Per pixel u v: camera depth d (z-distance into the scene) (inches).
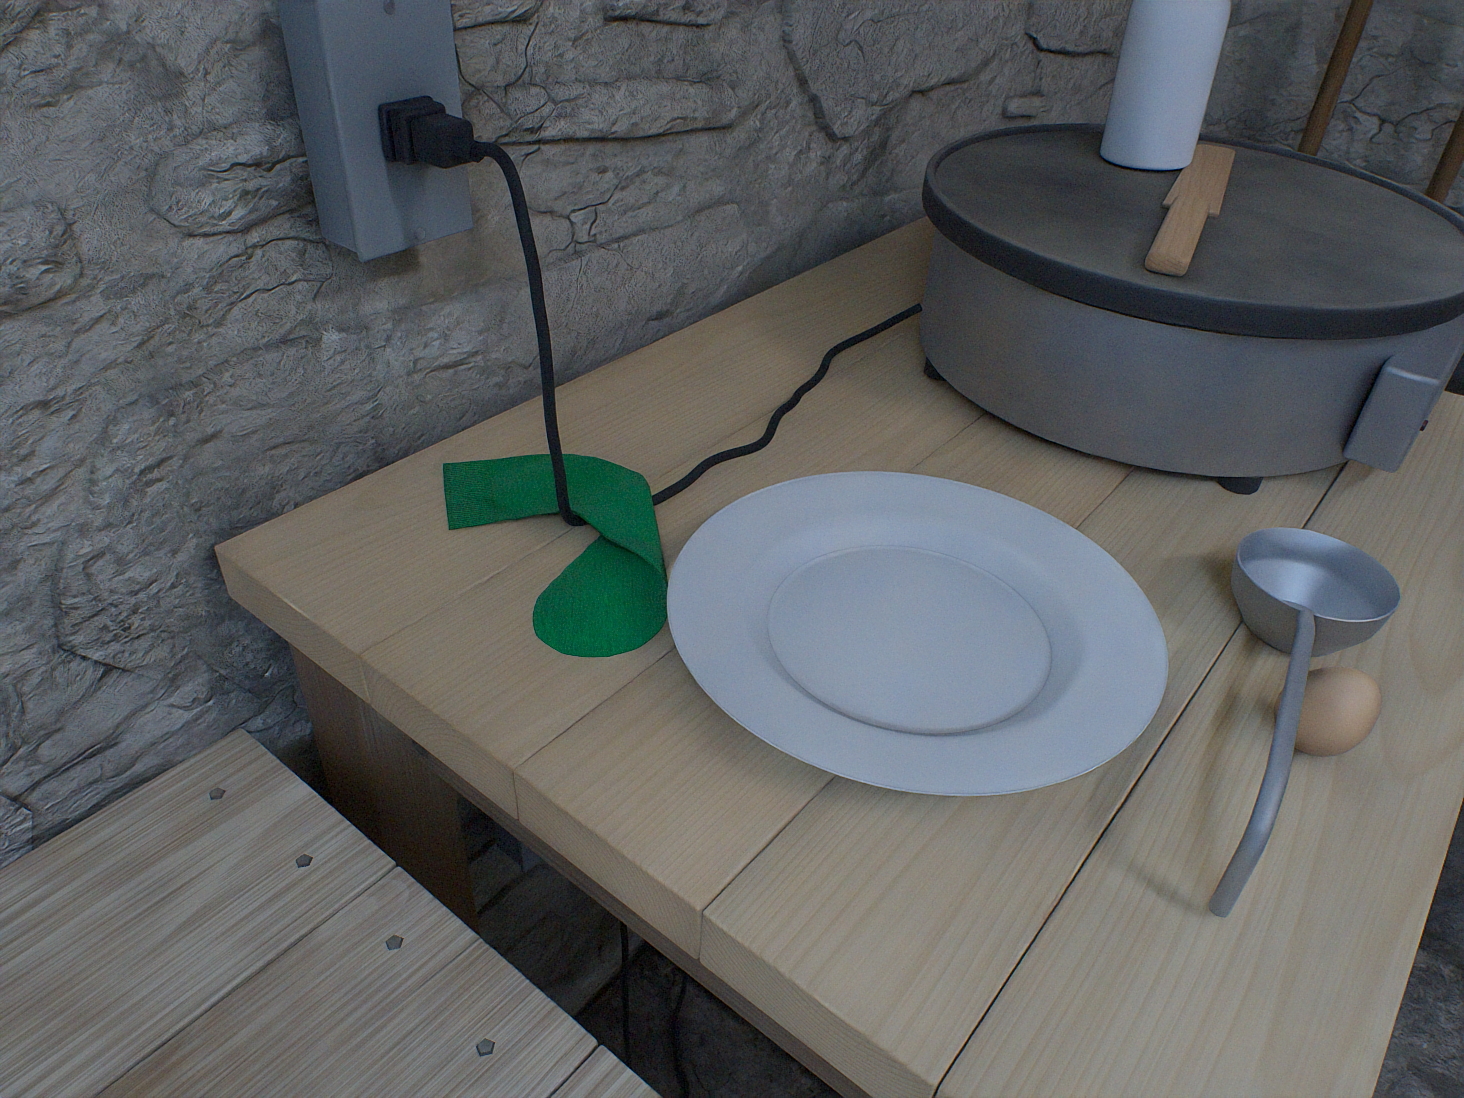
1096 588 23.54
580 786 19.40
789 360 33.78
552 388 22.97
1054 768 19.06
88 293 20.90
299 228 23.91
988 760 19.25
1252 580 22.75
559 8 27.07
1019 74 49.23
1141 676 21.18
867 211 43.05
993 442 30.24
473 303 28.53
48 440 21.49
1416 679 22.96
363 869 21.22
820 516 25.42
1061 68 52.53
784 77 35.48
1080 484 28.66
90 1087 17.56
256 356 24.12
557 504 26.20
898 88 40.50
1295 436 27.59
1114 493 28.40
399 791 28.68
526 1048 18.47
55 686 23.86
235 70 21.44
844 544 25.33
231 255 22.92
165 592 24.74
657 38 30.23
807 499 25.79
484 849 40.32
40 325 20.47
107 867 20.96
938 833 18.96
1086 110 56.31
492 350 29.82
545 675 21.68
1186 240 26.88
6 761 23.70
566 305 31.32
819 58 36.05
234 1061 18.04
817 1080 50.91
